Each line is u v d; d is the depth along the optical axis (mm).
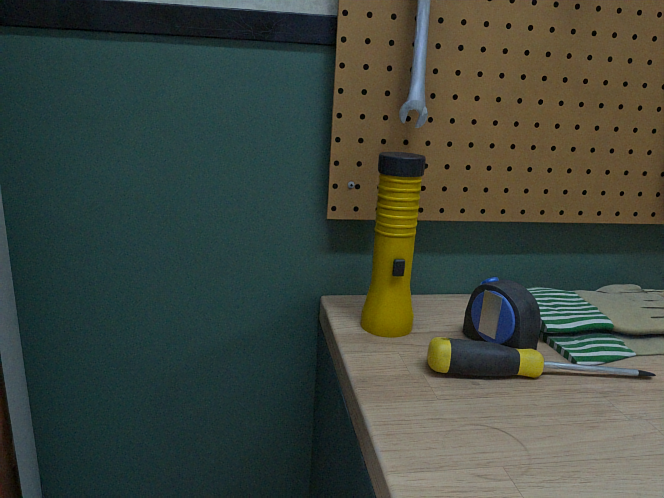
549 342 559
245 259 635
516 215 643
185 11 539
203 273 632
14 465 260
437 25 562
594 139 628
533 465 378
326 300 643
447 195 622
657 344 563
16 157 562
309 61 578
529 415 437
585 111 616
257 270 641
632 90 617
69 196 582
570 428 422
